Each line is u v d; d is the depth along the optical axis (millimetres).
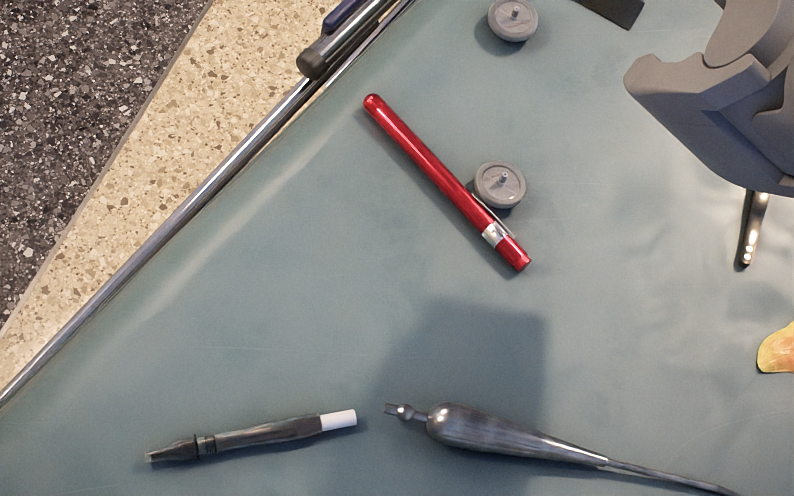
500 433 836
